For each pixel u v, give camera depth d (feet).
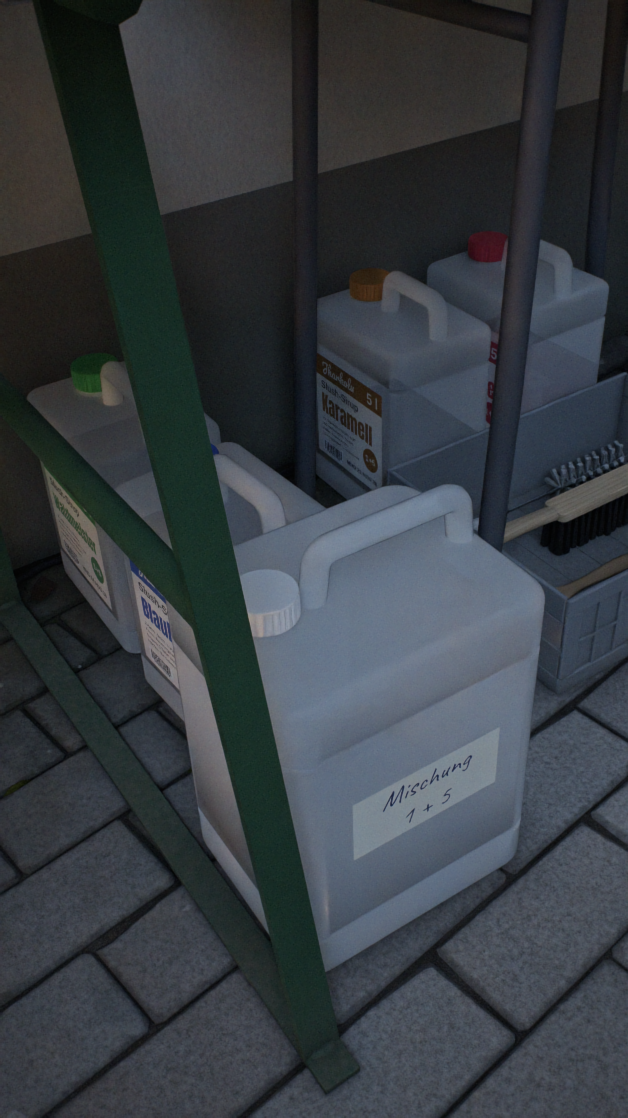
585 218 5.004
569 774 3.315
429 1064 2.632
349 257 4.370
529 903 2.969
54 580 4.159
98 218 1.561
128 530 2.198
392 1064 2.636
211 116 3.754
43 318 3.774
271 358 4.401
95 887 3.063
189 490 1.822
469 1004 2.747
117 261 1.601
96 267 3.790
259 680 2.073
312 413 4.121
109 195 1.557
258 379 4.417
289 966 2.458
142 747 3.467
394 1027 2.708
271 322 4.314
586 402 4.378
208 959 2.875
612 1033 2.677
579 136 4.737
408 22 4.000
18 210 3.545
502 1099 2.563
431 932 2.911
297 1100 2.578
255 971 2.818
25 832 3.223
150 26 3.492
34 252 3.642
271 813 2.233
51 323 3.800
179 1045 2.694
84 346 3.913
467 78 4.264
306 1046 2.609
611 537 4.197
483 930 2.910
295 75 3.432
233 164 3.887
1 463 3.959
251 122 3.847
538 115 2.666
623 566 4.021
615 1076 2.595
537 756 3.375
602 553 4.122
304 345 3.951
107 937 2.951
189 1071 2.642
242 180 3.938
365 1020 2.725
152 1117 2.561
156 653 3.460
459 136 4.379
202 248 3.983
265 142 3.915
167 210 3.833
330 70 3.919
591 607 3.433
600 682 3.637
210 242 3.989
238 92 3.766
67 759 3.441
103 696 3.655
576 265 5.124
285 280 4.253
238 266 4.105
